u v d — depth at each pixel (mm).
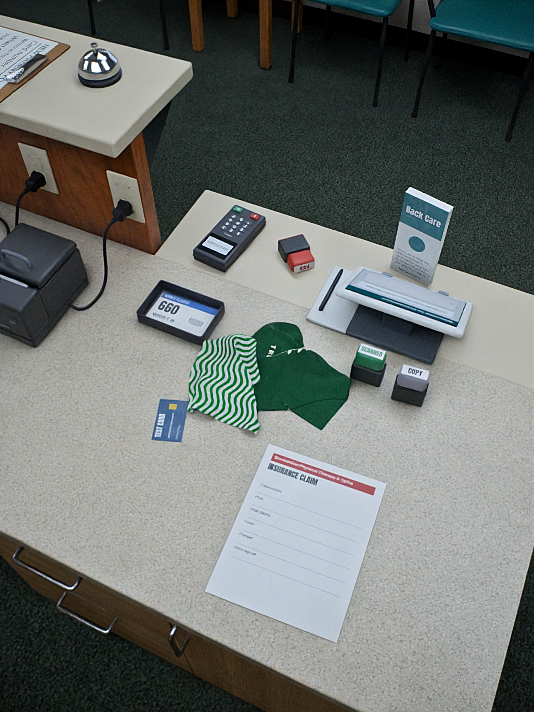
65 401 1255
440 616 1027
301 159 2837
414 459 1185
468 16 2659
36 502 1137
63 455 1189
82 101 1262
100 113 1239
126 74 1315
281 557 1081
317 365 1275
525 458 1186
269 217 1544
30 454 1190
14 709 1615
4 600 1770
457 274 1442
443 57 3304
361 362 1232
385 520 1119
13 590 1786
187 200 2687
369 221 2617
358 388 1272
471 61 3258
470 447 1199
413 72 3229
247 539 1098
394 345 1316
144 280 1431
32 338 1301
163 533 1106
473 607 1035
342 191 2719
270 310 1383
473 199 2694
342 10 3352
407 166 2812
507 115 3029
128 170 1302
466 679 974
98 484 1157
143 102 1259
